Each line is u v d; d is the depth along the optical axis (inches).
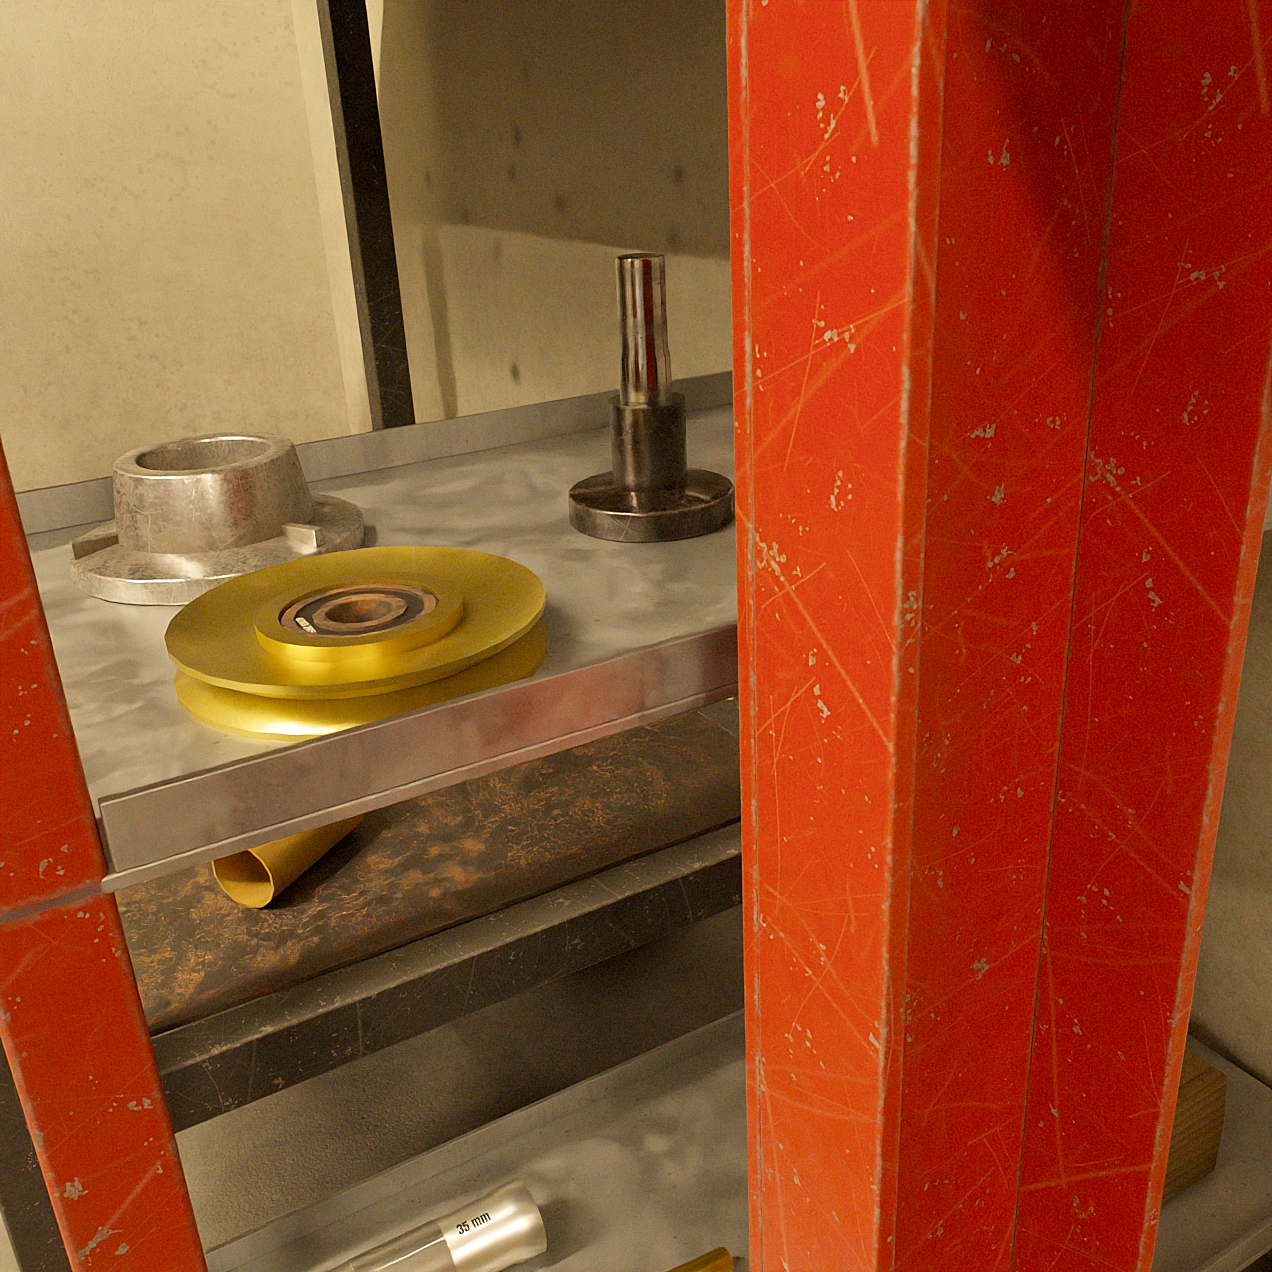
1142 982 12.40
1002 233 10.13
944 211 9.76
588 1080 26.25
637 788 33.78
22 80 60.28
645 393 15.78
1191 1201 23.40
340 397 72.96
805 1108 11.23
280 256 68.82
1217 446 10.27
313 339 71.13
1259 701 25.33
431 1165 24.73
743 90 8.58
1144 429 10.84
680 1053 27.35
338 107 51.50
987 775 12.20
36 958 9.25
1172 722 11.33
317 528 15.17
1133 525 11.18
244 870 30.27
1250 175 9.49
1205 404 10.28
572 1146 25.38
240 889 29.87
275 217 68.05
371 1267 21.41
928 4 7.08
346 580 13.41
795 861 10.38
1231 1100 25.64
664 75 37.97
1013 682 11.96
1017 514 11.26
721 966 39.12
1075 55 9.94
